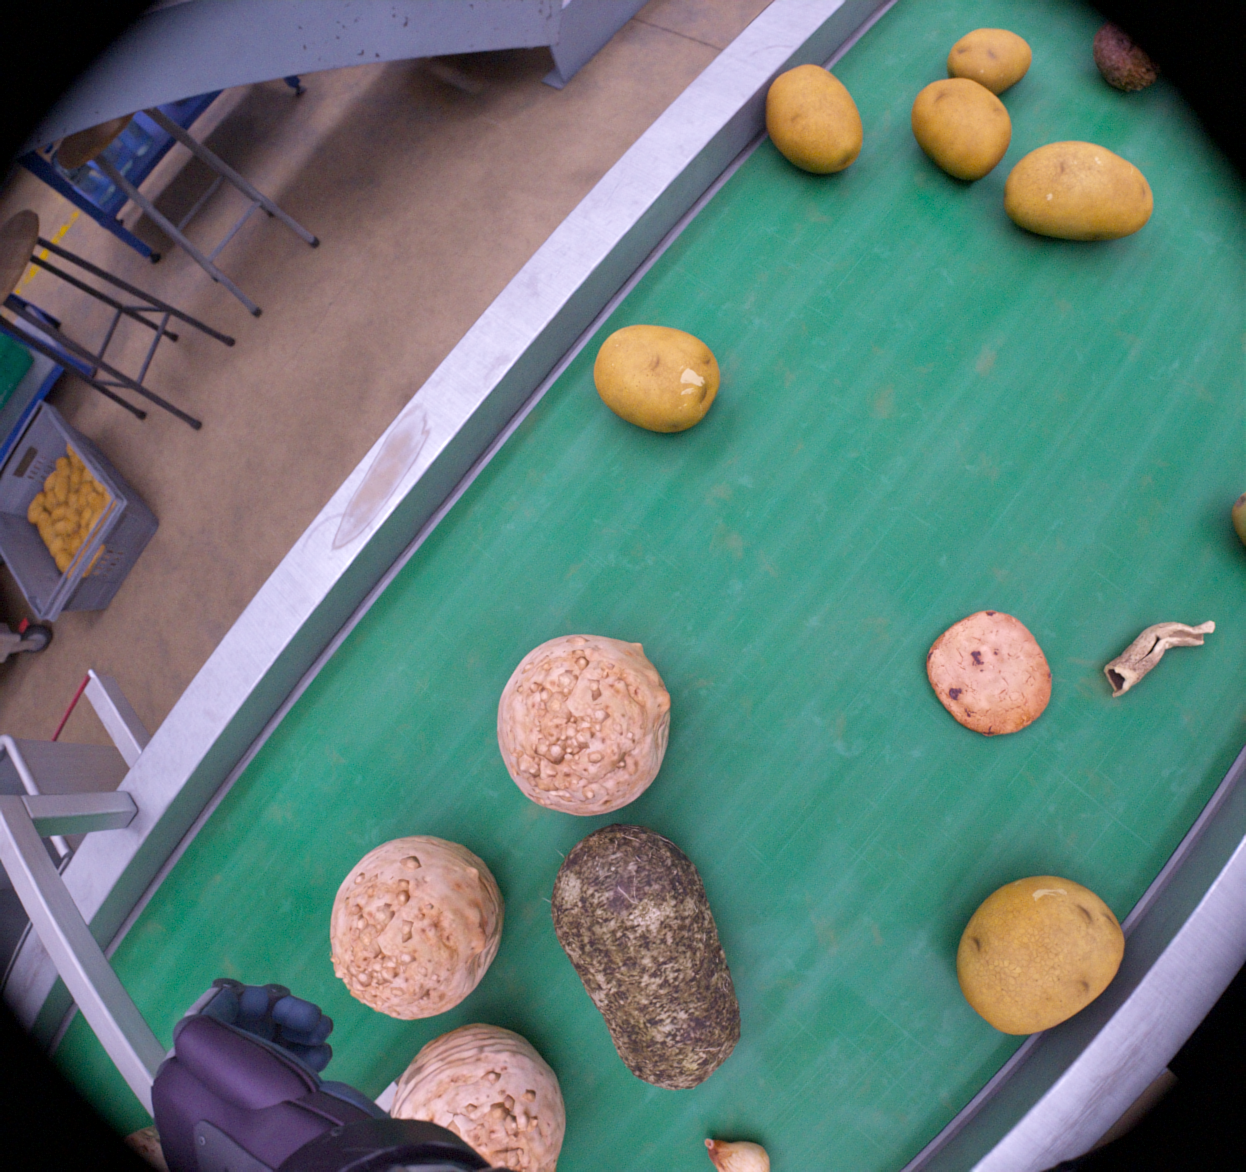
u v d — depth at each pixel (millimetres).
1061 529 434
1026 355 463
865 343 495
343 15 1171
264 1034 211
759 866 438
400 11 1251
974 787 415
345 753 530
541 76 1746
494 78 1791
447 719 514
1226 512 407
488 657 517
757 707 460
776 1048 410
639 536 507
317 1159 119
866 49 553
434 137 1792
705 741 463
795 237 528
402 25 1277
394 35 1280
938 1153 365
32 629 1695
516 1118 352
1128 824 386
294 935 508
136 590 1712
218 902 531
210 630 1615
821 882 426
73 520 1746
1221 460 414
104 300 1614
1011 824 405
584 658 379
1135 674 387
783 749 450
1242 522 376
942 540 452
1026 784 408
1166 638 387
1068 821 396
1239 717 380
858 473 476
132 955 543
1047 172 426
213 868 539
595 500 522
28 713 1740
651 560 501
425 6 1282
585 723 358
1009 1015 333
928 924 405
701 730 466
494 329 520
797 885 429
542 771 369
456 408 513
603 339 551
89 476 1768
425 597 541
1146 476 426
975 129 451
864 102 541
